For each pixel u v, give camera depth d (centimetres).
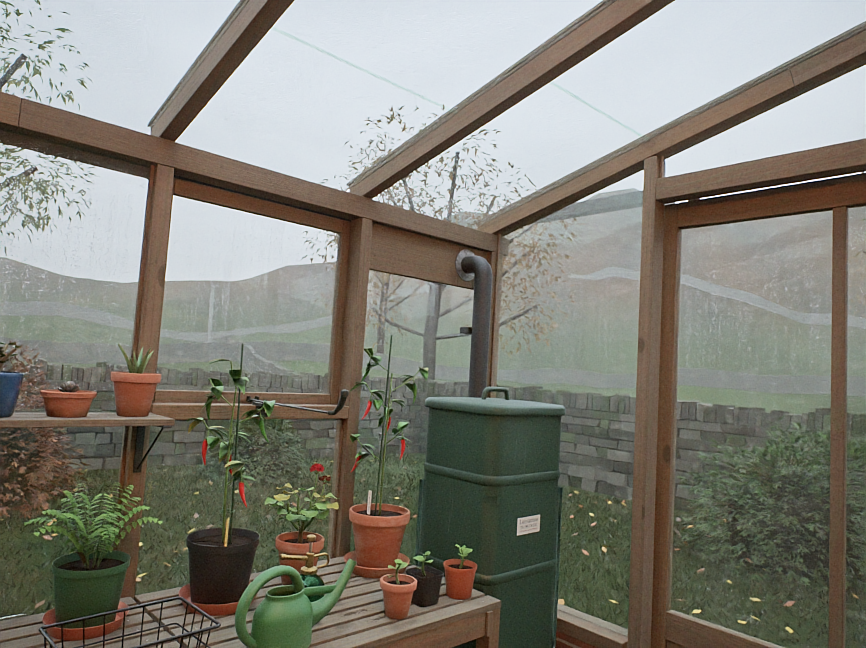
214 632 134.2
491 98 167.5
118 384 144.2
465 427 188.9
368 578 174.5
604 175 214.6
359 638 135.6
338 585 138.9
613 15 141.6
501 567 181.4
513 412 184.2
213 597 144.2
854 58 162.9
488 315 232.2
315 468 173.8
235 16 133.9
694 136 193.1
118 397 144.5
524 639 187.9
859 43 161.9
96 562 137.2
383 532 176.5
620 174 212.6
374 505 192.4
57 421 130.0
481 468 182.8
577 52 148.4
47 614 132.5
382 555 177.3
